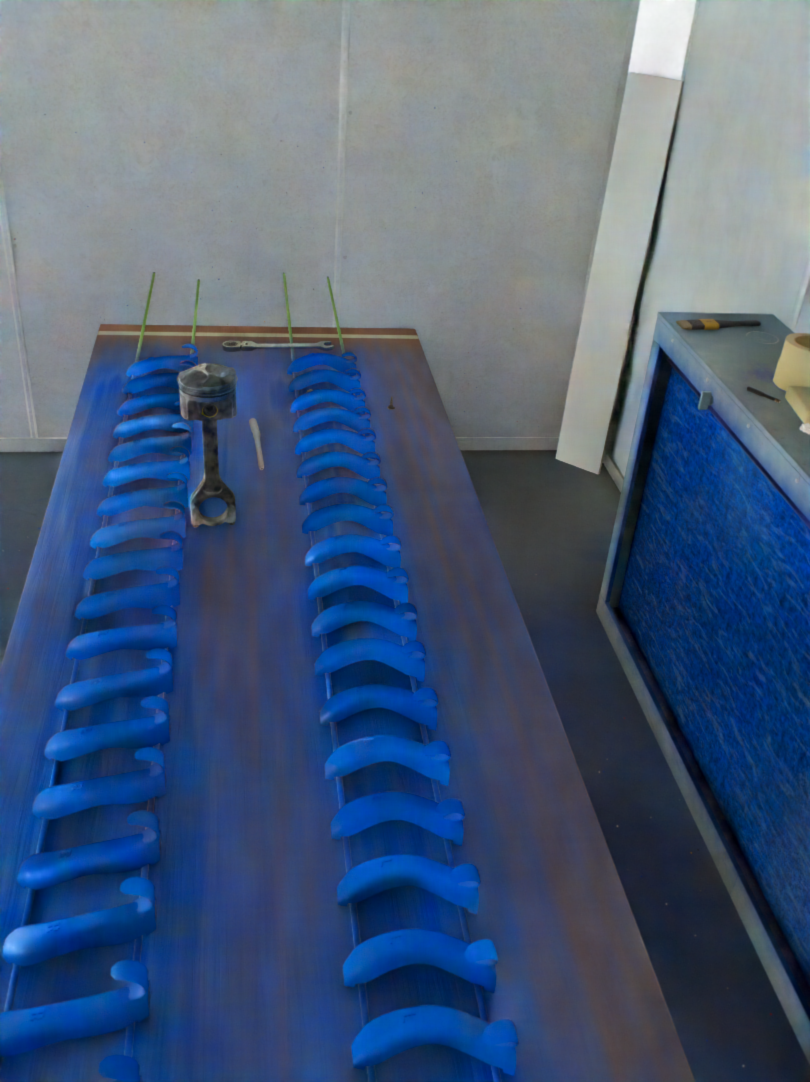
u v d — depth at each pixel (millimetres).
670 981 2025
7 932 1155
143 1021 1078
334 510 1871
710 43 2905
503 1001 1125
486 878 1261
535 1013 1116
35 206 3168
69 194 3163
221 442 2144
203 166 3170
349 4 2979
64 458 2045
